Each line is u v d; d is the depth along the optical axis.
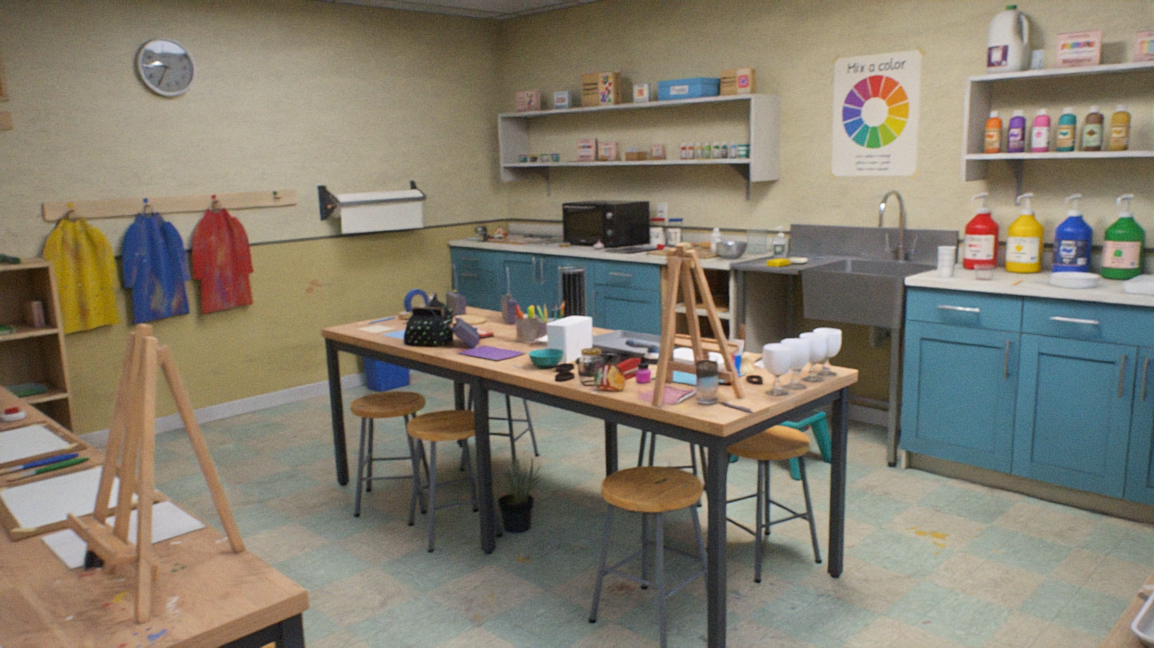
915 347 3.879
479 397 3.176
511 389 3.055
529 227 6.379
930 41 4.185
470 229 6.320
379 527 3.579
